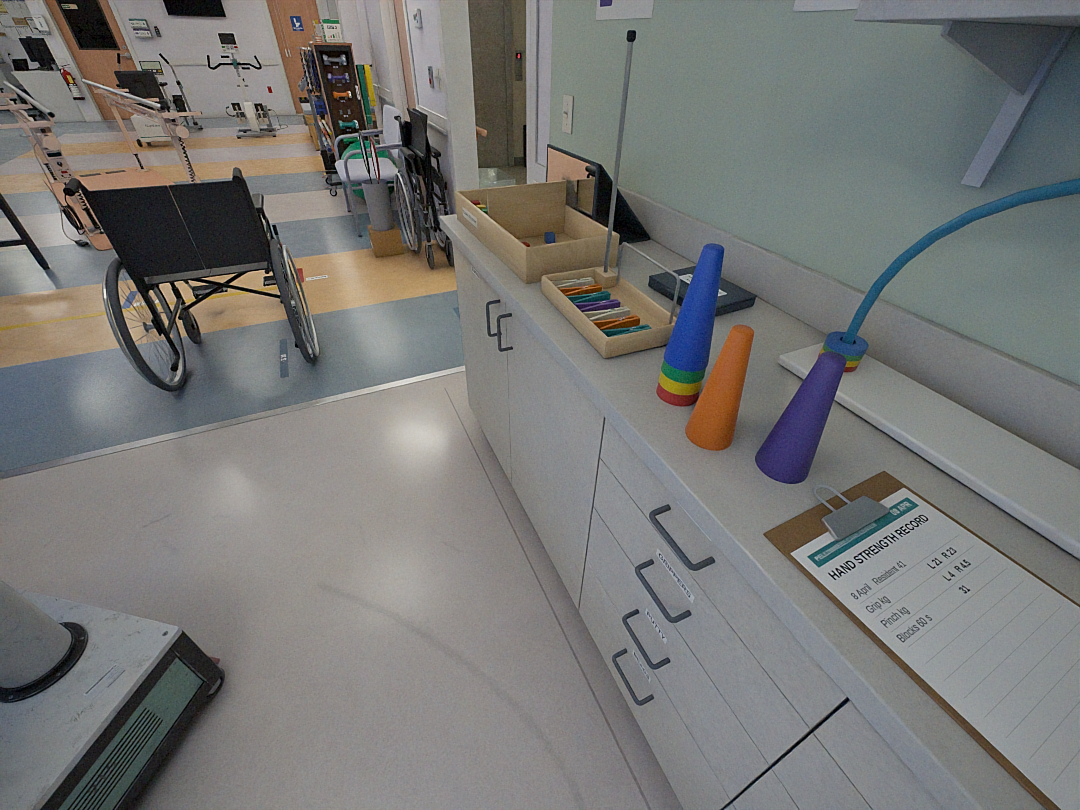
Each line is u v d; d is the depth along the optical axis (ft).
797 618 1.555
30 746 2.800
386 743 3.654
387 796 3.399
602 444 2.862
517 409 4.369
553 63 5.326
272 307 9.437
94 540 5.060
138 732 3.175
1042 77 1.892
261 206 6.702
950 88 2.193
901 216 2.509
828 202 2.850
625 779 3.502
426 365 7.868
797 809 1.989
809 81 2.775
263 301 9.641
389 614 4.469
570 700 3.914
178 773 3.484
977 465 1.994
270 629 4.337
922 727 1.281
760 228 3.341
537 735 3.713
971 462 2.008
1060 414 2.073
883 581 1.612
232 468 5.931
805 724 1.814
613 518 2.985
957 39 1.623
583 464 3.221
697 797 2.870
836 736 1.676
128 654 3.223
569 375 2.788
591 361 2.712
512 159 20.093
